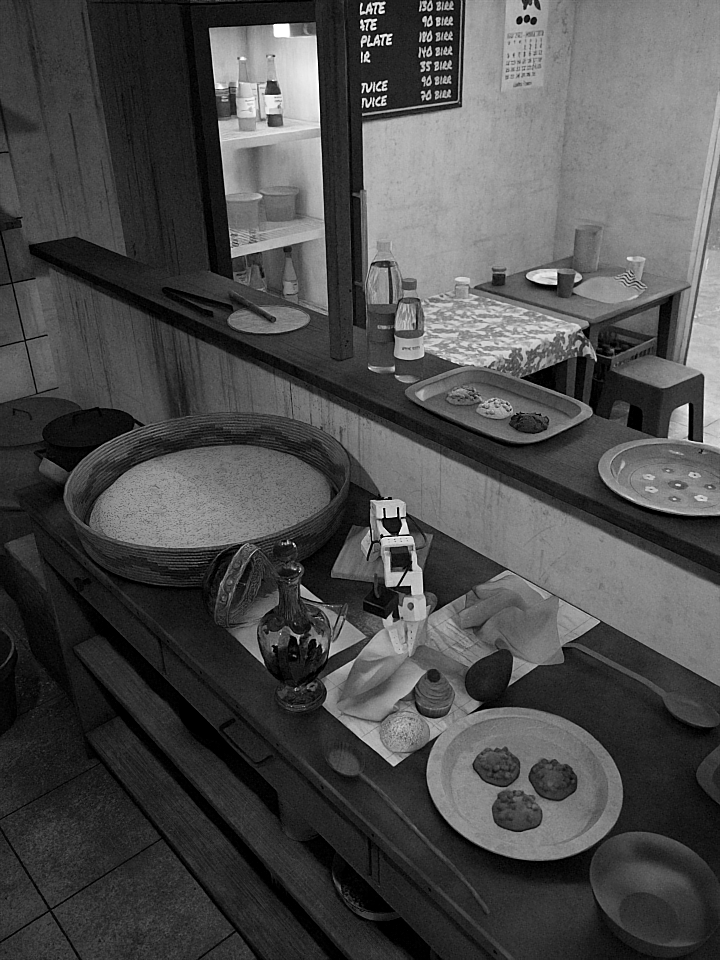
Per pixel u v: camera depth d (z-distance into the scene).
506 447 1.599
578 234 3.788
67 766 2.420
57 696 2.660
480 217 4.325
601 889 1.090
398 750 1.299
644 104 4.130
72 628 2.238
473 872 1.136
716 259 6.651
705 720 1.357
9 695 2.500
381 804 1.232
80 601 2.224
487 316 3.377
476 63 3.950
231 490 1.928
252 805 1.807
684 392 3.508
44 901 2.067
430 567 1.727
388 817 1.212
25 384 3.101
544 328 3.247
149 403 2.755
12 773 2.404
